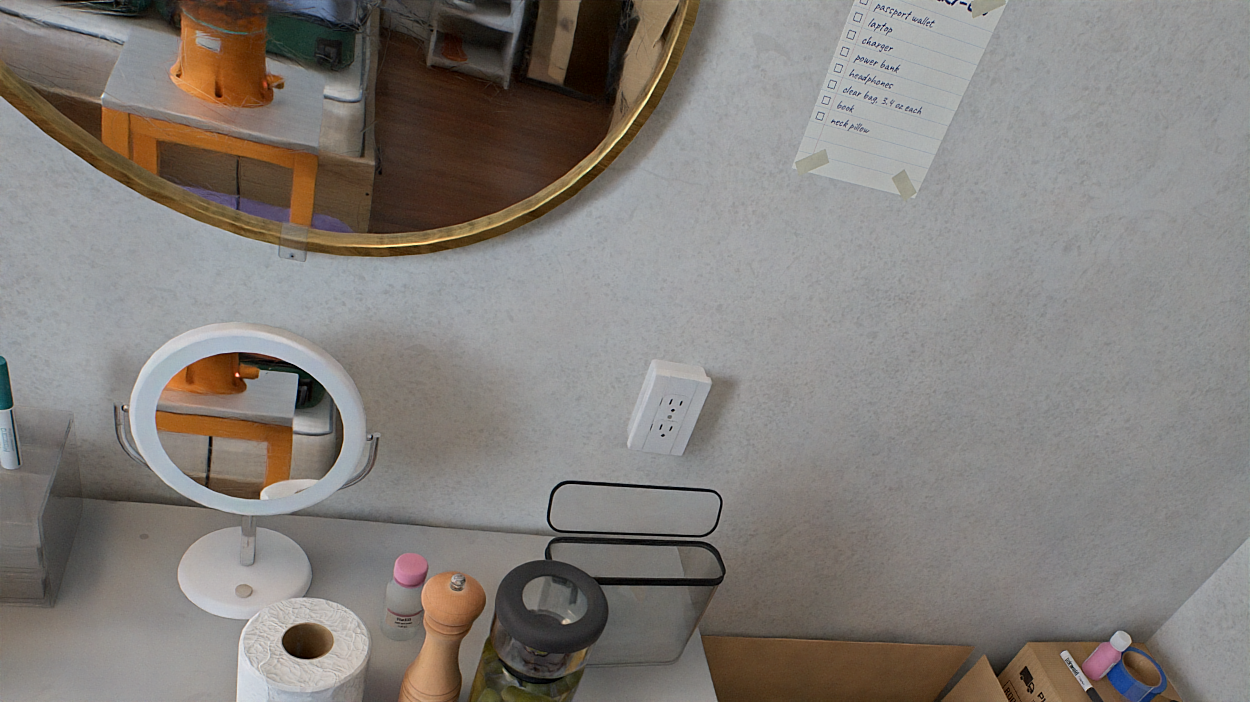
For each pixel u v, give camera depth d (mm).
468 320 1022
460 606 890
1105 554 1665
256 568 1030
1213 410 1454
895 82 950
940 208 1071
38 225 845
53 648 910
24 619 919
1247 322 1332
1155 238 1181
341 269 945
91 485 1049
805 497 1361
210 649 969
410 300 988
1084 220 1134
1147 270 1216
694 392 1129
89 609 950
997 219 1101
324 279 948
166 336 949
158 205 859
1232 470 1580
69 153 811
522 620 852
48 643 912
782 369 1181
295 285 945
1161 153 1093
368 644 924
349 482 986
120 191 843
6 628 907
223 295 934
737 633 1556
